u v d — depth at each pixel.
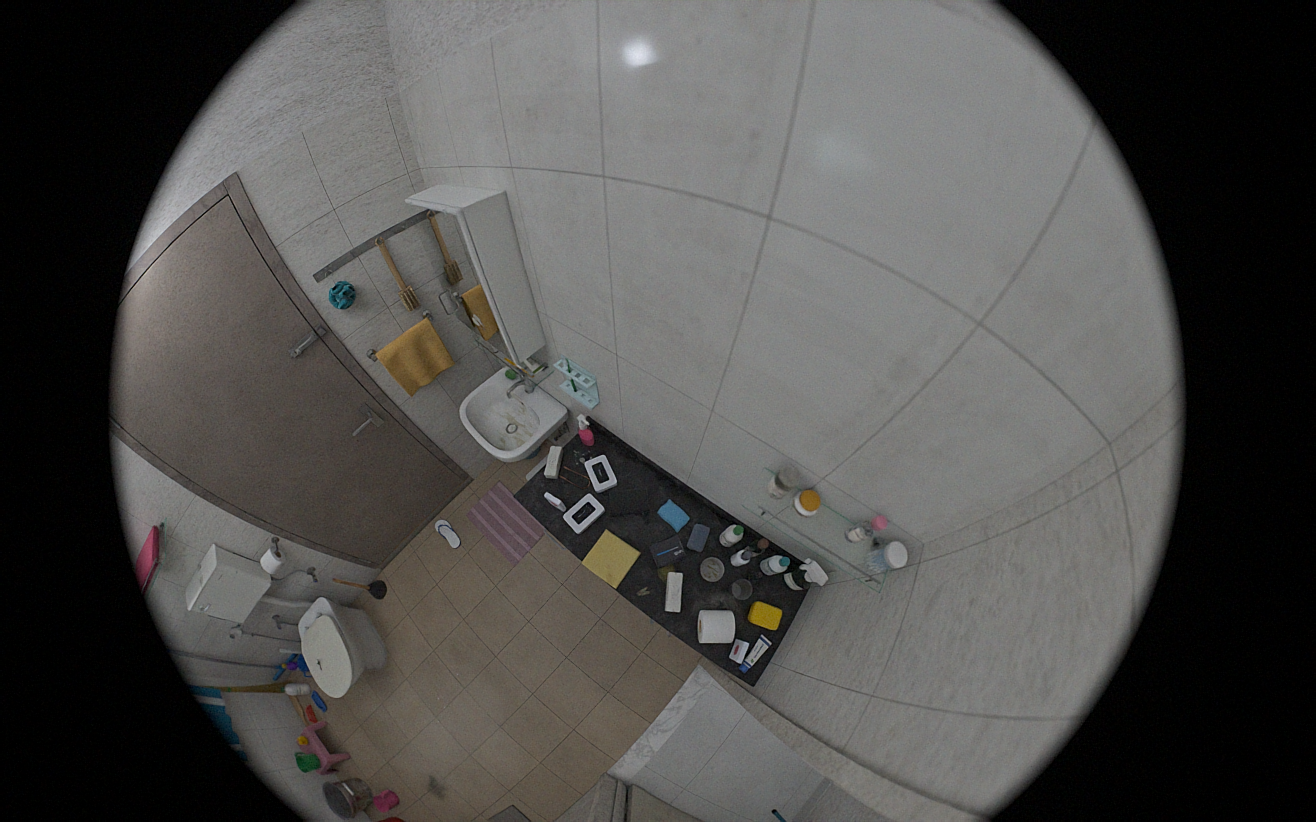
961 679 0.210
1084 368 0.152
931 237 0.232
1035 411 0.229
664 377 0.746
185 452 0.373
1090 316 0.126
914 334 0.314
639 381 0.833
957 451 0.352
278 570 0.838
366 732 0.854
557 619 1.490
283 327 0.643
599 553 0.988
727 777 0.951
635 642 1.434
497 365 1.671
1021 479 0.281
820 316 0.394
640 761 1.025
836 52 0.160
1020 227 0.152
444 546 1.683
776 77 0.214
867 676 0.393
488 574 1.610
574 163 0.460
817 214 0.305
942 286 0.255
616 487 1.143
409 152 0.716
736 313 0.489
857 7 0.108
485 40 0.317
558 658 1.360
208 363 0.418
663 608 0.892
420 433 1.410
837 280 0.344
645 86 0.297
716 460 0.852
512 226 0.696
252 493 0.674
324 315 0.774
